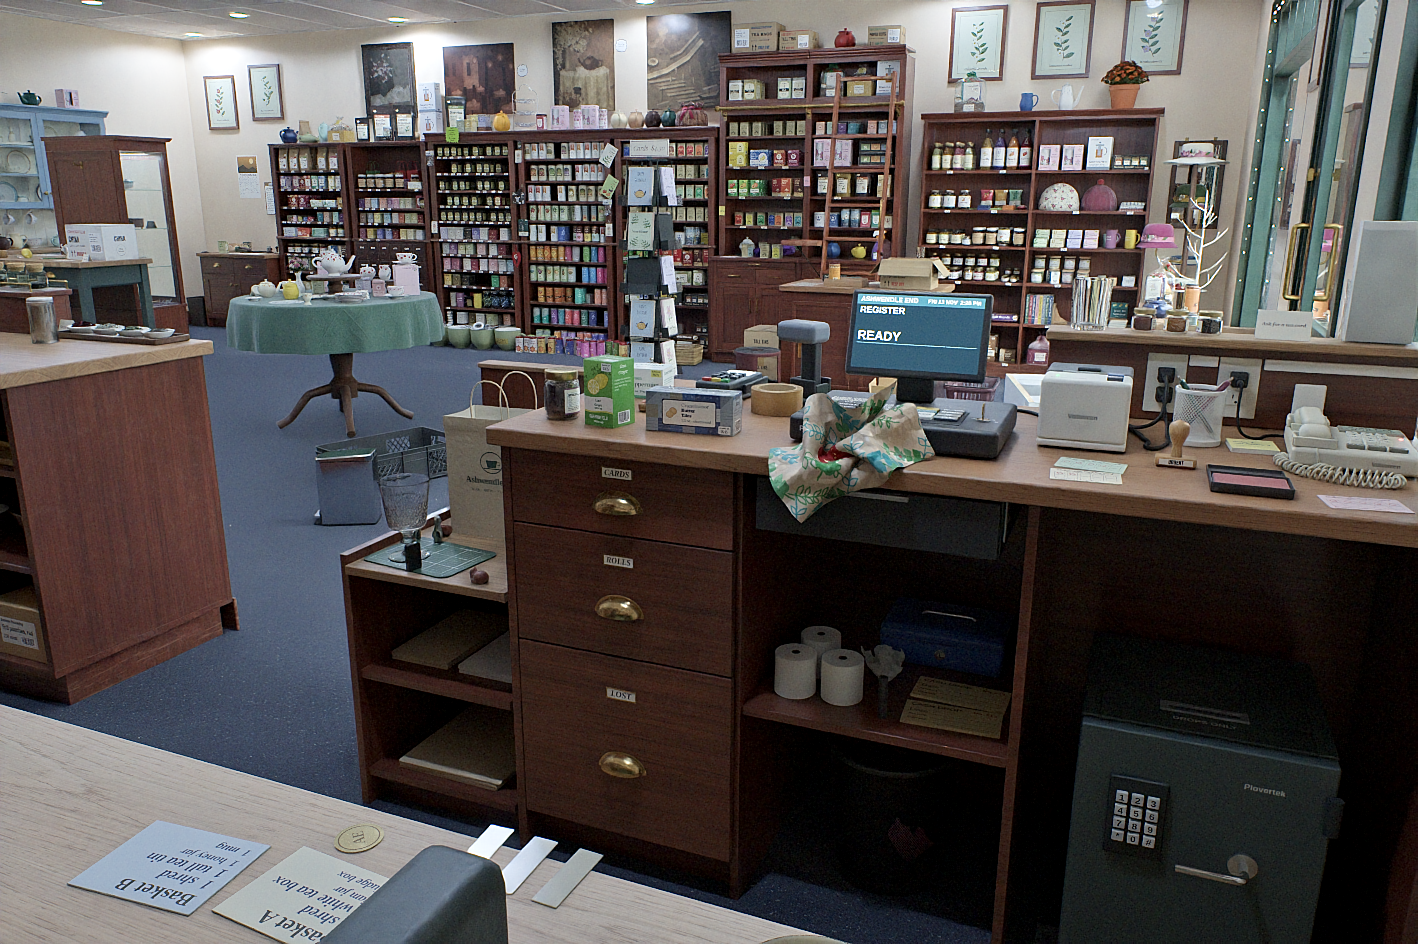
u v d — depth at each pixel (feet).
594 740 6.720
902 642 6.880
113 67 32.209
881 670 6.573
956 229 25.462
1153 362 6.518
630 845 7.061
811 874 6.917
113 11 28.926
